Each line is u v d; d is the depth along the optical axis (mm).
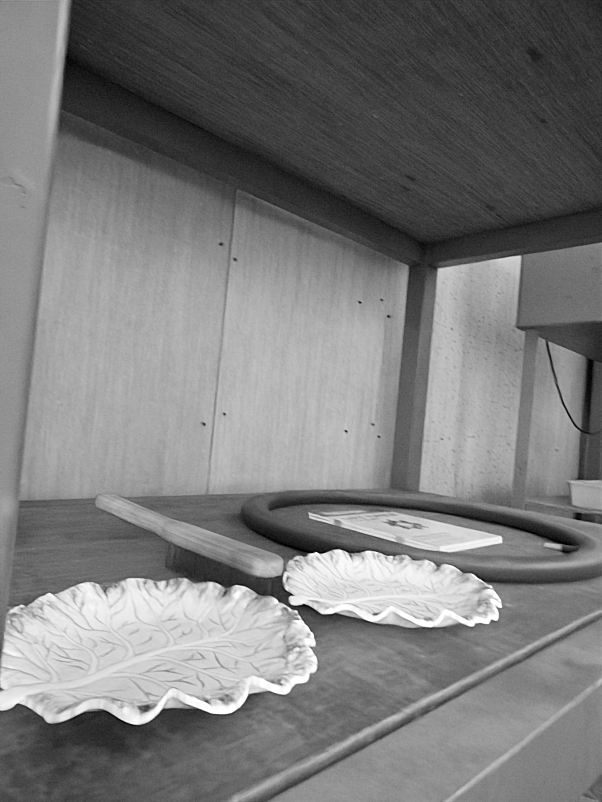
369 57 633
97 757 207
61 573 421
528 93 672
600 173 851
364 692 277
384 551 514
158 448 907
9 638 257
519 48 596
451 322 1514
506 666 335
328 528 699
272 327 1067
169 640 298
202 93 735
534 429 1920
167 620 327
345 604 346
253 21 592
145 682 251
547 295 1330
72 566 441
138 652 281
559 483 2099
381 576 461
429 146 817
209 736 227
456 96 691
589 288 1261
